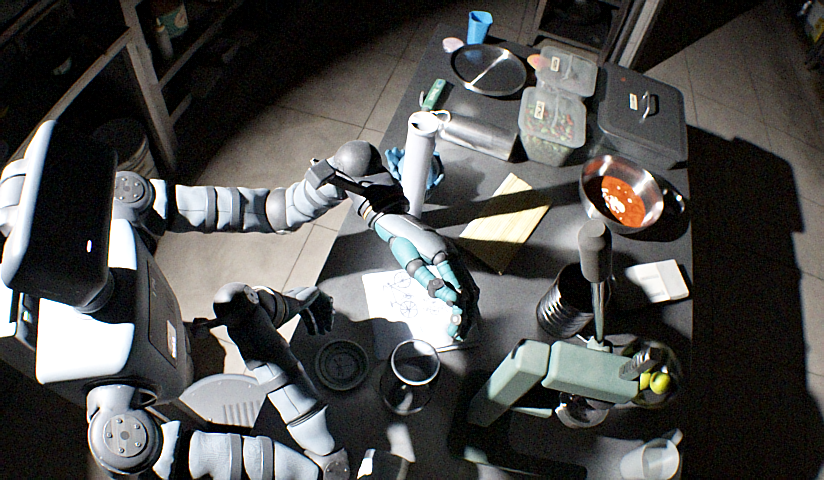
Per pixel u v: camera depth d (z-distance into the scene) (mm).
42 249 373
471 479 810
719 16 3586
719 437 1706
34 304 572
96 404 524
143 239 690
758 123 2812
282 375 629
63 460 1479
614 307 1010
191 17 2073
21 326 529
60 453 1491
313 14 2940
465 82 1274
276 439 823
